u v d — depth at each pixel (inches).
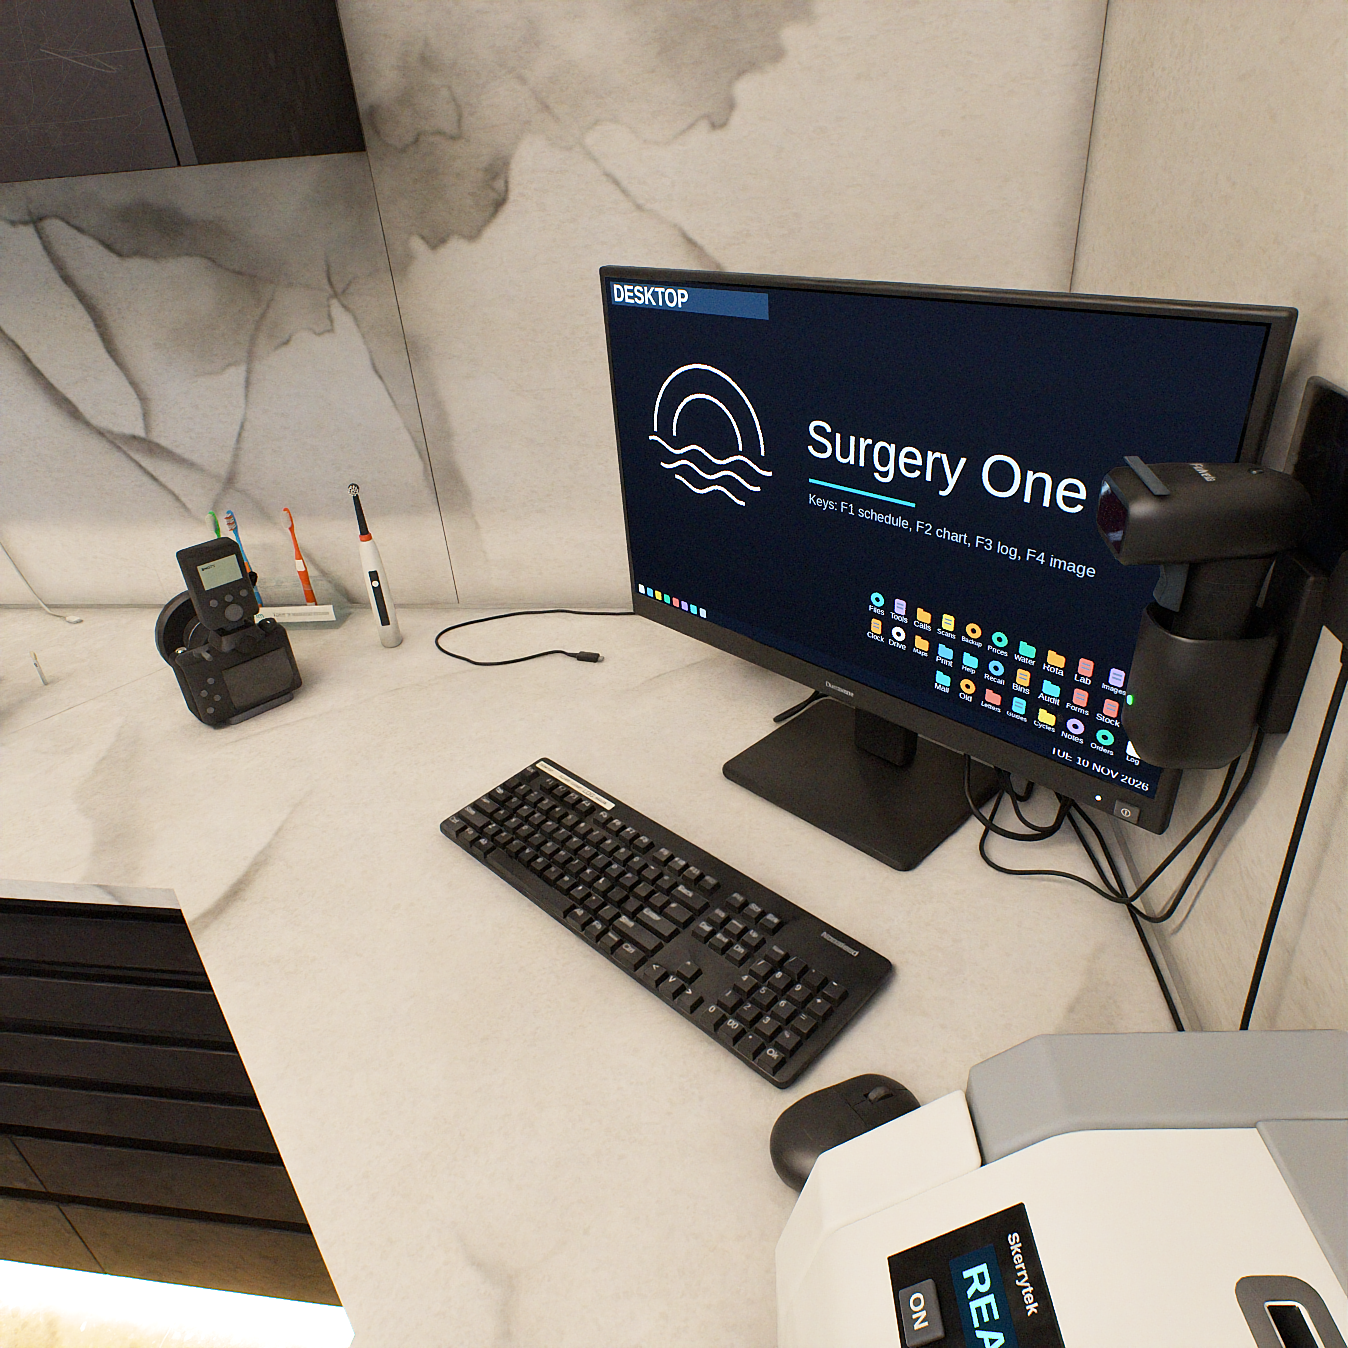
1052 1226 13.57
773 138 40.86
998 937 30.62
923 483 28.69
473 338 47.25
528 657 49.16
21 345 51.02
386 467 51.58
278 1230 50.24
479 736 43.25
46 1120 47.61
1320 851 20.63
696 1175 24.41
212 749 43.93
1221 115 26.18
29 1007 42.59
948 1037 27.47
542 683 47.02
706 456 35.20
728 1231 23.11
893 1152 16.27
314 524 54.08
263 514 54.23
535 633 51.82
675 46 39.64
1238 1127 14.24
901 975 29.57
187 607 47.74
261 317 48.28
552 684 46.87
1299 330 21.79
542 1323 21.60
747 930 30.62
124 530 56.20
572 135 41.94
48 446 54.01
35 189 46.60
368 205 44.72
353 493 47.20
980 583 28.62
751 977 28.78
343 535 54.17
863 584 32.07
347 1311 22.12
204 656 43.46
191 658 43.74
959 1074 26.39
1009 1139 14.79
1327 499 20.00
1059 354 24.12
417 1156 25.43
